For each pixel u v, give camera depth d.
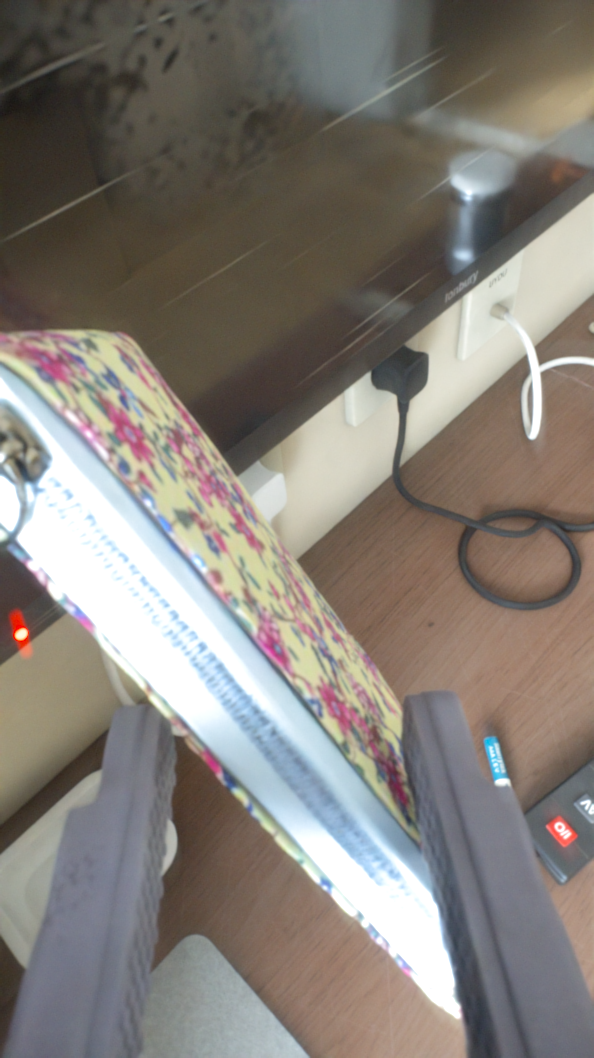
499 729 0.550
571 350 0.801
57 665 0.494
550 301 0.781
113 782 0.134
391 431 0.671
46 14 0.190
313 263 0.318
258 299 0.305
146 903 0.122
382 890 0.142
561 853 0.475
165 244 0.256
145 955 0.121
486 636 0.598
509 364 0.788
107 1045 0.097
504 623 0.604
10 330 0.230
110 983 0.104
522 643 0.591
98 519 0.106
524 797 0.518
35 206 0.215
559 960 0.104
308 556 0.664
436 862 0.127
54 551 0.109
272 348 0.328
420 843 0.147
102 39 0.205
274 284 0.307
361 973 0.462
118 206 0.235
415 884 0.142
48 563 0.110
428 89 0.314
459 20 0.306
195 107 0.236
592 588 0.616
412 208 0.349
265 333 0.319
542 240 0.694
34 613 0.305
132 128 0.225
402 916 0.148
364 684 0.179
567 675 0.571
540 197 0.436
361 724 0.153
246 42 0.237
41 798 0.550
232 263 0.284
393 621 0.615
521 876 0.116
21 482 0.099
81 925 0.110
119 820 0.126
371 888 0.144
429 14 0.292
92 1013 0.100
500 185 0.396
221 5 0.225
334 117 0.283
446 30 0.303
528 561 0.639
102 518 0.106
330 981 0.461
